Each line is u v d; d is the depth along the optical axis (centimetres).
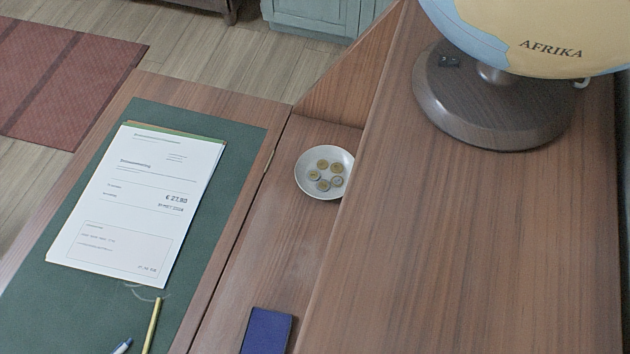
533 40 29.8
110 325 70.5
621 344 36.8
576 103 49.5
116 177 83.8
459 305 38.5
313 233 77.9
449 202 43.5
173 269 75.0
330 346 36.9
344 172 83.5
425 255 40.8
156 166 84.9
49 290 73.5
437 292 39.1
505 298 38.7
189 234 78.1
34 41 211.4
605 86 50.7
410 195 44.0
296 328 69.9
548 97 46.9
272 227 78.6
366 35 69.5
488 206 43.2
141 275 74.1
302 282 73.6
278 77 198.7
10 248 77.4
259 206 80.8
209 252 76.4
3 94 194.9
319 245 76.8
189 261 75.6
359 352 36.7
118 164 85.2
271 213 80.0
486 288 39.2
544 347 36.7
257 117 91.1
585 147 46.5
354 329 37.6
